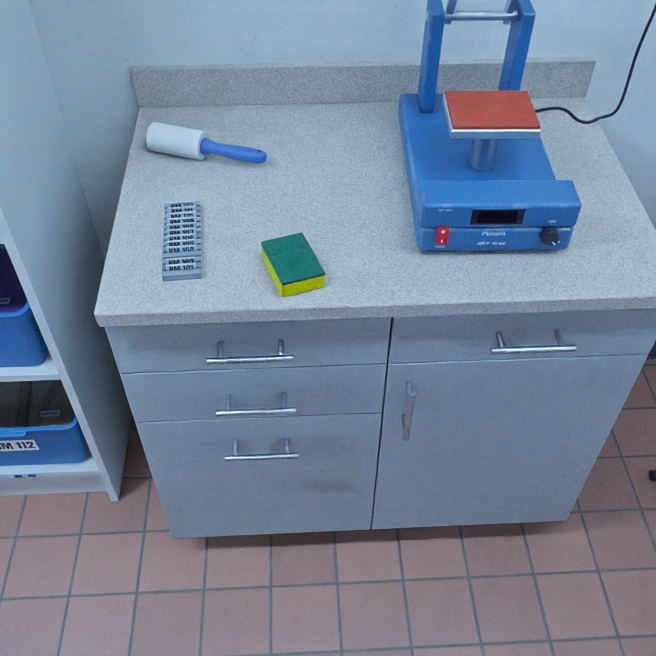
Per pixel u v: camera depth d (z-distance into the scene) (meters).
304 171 1.346
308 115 1.470
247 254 1.196
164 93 1.465
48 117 1.426
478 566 1.750
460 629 1.651
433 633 1.645
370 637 1.638
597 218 1.261
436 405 1.360
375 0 1.369
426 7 1.283
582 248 1.210
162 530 1.807
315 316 1.133
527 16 1.236
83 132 1.540
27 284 1.304
